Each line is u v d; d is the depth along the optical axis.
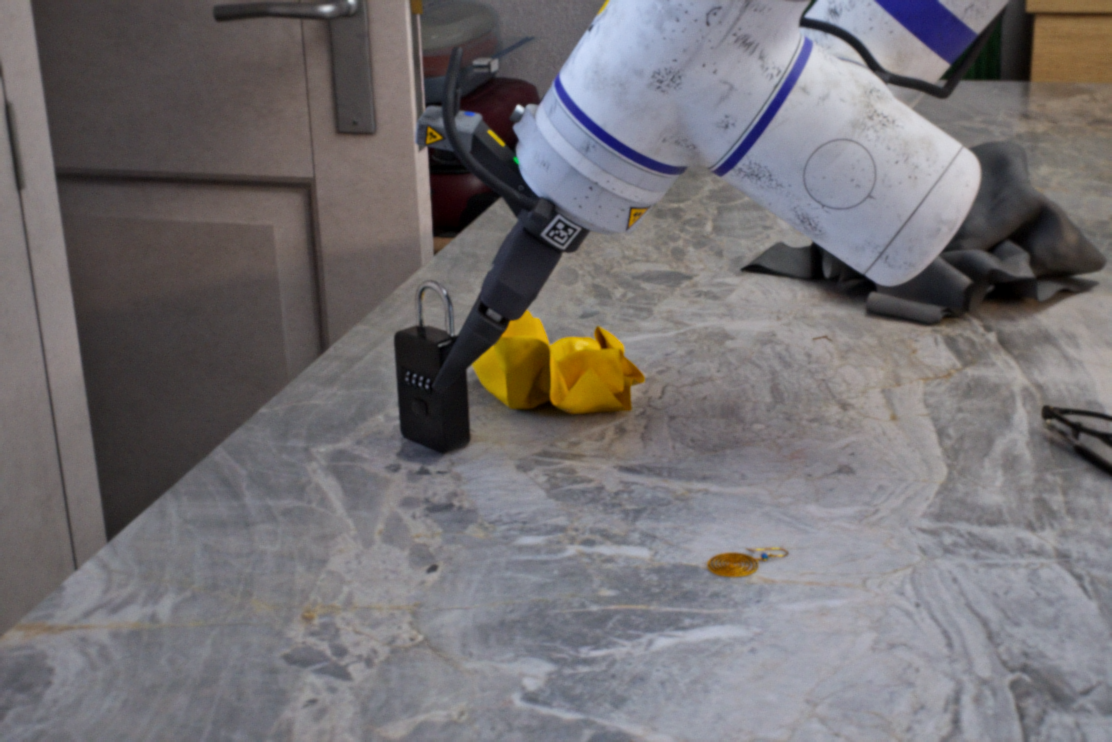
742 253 1.568
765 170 0.995
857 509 1.039
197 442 1.895
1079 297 1.415
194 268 1.816
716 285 1.478
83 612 0.945
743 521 1.028
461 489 1.086
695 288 1.472
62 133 1.798
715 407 1.206
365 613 0.933
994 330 1.343
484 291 1.050
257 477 1.114
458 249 1.611
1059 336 1.325
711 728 0.813
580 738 0.808
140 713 0.842
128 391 1.896
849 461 1.108
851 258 1.027
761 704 0.832
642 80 0.978
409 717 0.831
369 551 1.006
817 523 1.022
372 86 1.679
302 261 1.782
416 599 0.947
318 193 1.738
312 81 1.695
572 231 1.057
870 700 0.832
